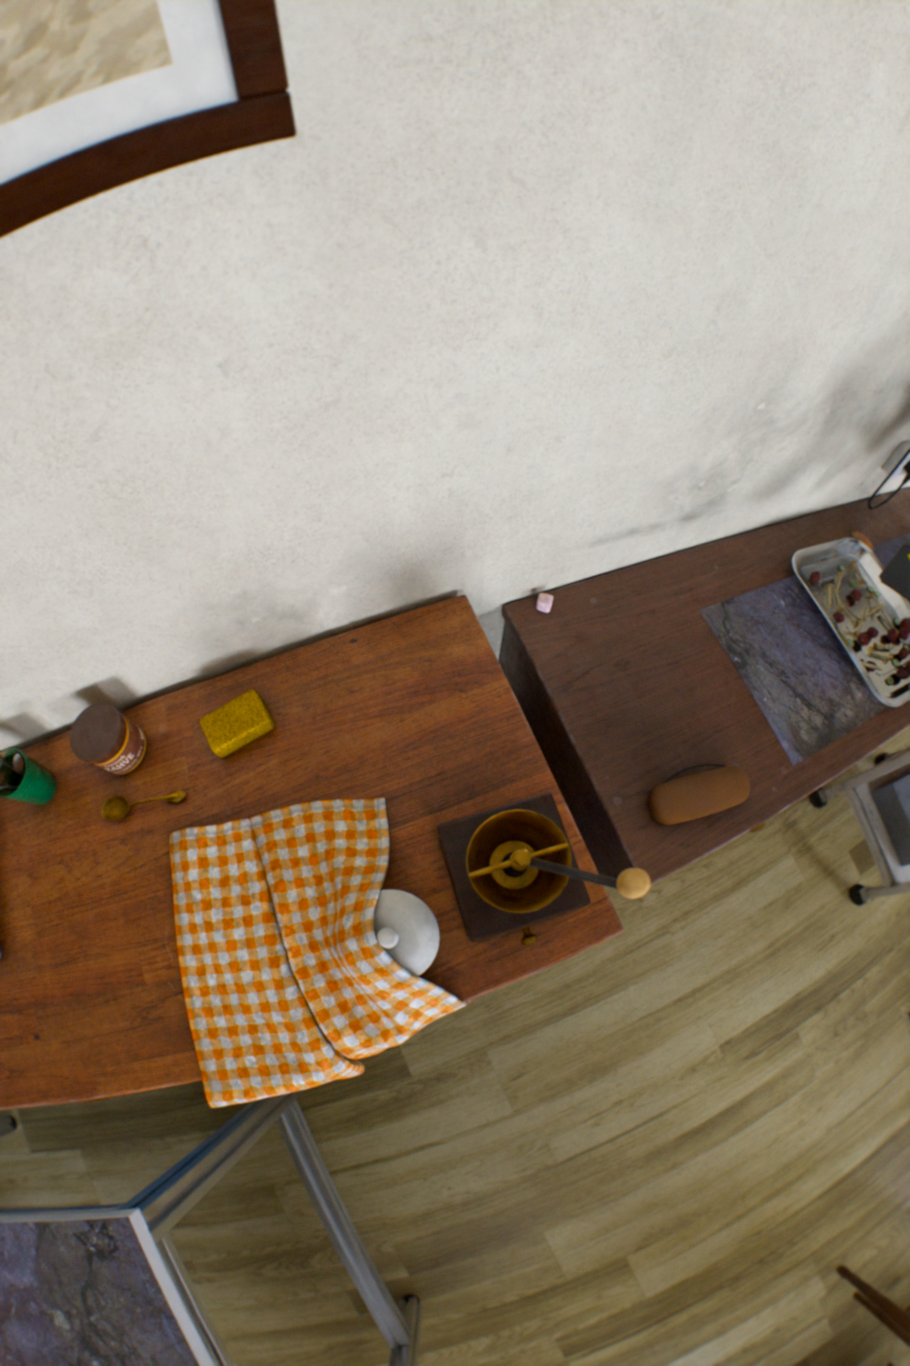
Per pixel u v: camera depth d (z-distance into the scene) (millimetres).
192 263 268
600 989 1263
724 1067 1150
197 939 525
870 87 227
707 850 672
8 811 580
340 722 661
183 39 137
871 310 494
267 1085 458
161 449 386
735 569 893
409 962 483
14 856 554
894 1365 577
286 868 564
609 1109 1110
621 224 343
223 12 130
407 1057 1175
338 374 397
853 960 1266
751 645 820
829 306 477
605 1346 750
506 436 532
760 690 783
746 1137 1047
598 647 810
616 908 1363
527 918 467
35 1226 321
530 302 394
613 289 402
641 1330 770
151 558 482
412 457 513
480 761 643
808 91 236
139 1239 341
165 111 167
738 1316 762
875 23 175
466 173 277
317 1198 828
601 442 590
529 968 535
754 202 338
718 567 893
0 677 509
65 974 495
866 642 810
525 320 410
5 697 541
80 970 500
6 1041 442
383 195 276
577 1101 1123
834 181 320
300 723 658
